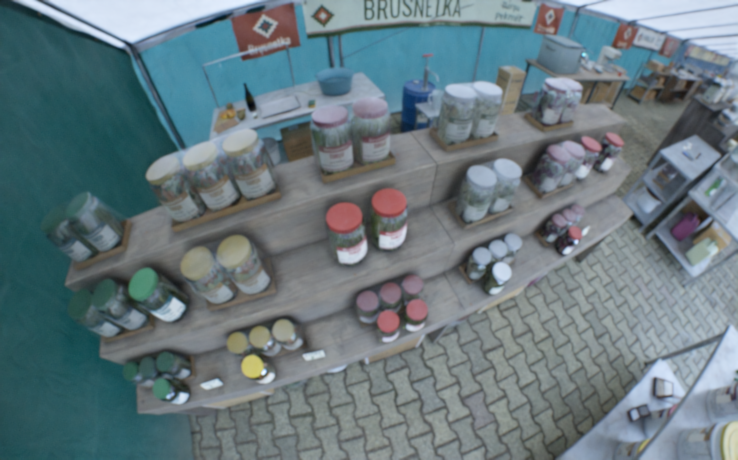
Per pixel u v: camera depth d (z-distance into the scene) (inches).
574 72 116.76
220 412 59.29
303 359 42.79
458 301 48.26
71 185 40.99
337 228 35.37
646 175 83.51
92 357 34.97
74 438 24.02
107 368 37.59
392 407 61.10
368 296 42.68
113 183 57.28
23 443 16.88
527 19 113.07
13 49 25.33
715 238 65.76
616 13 117.57
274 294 39.75
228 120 86.34
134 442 35.31
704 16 88.05
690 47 167.38
